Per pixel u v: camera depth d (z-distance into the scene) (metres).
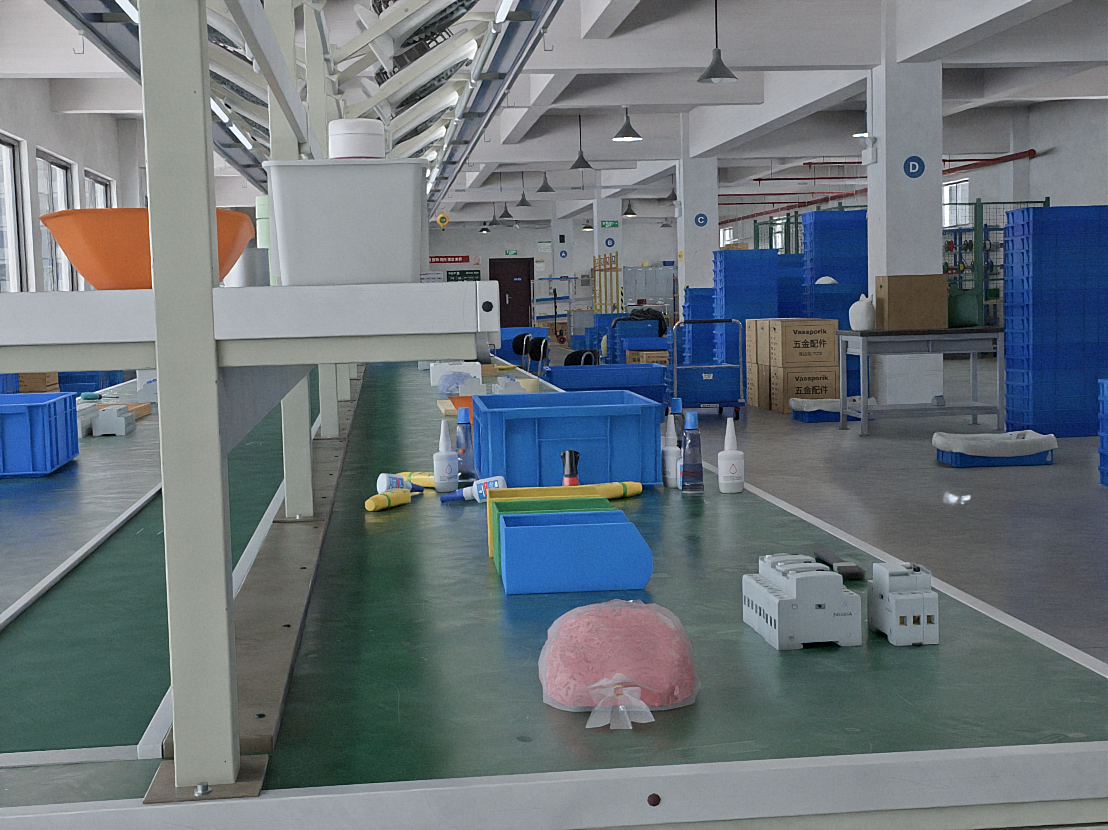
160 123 1.019
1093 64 13.690
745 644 1.445
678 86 17.560
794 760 1.083
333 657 1.438
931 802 1.083
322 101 3.510
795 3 13.140
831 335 13.295
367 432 3.852
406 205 1.218
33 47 12.491
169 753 1.137
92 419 3.949
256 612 1.596
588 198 30.881
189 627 1.047
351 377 6.170
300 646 1.487
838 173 31.400
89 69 12.551
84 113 18.755
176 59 1.017
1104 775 1.095
